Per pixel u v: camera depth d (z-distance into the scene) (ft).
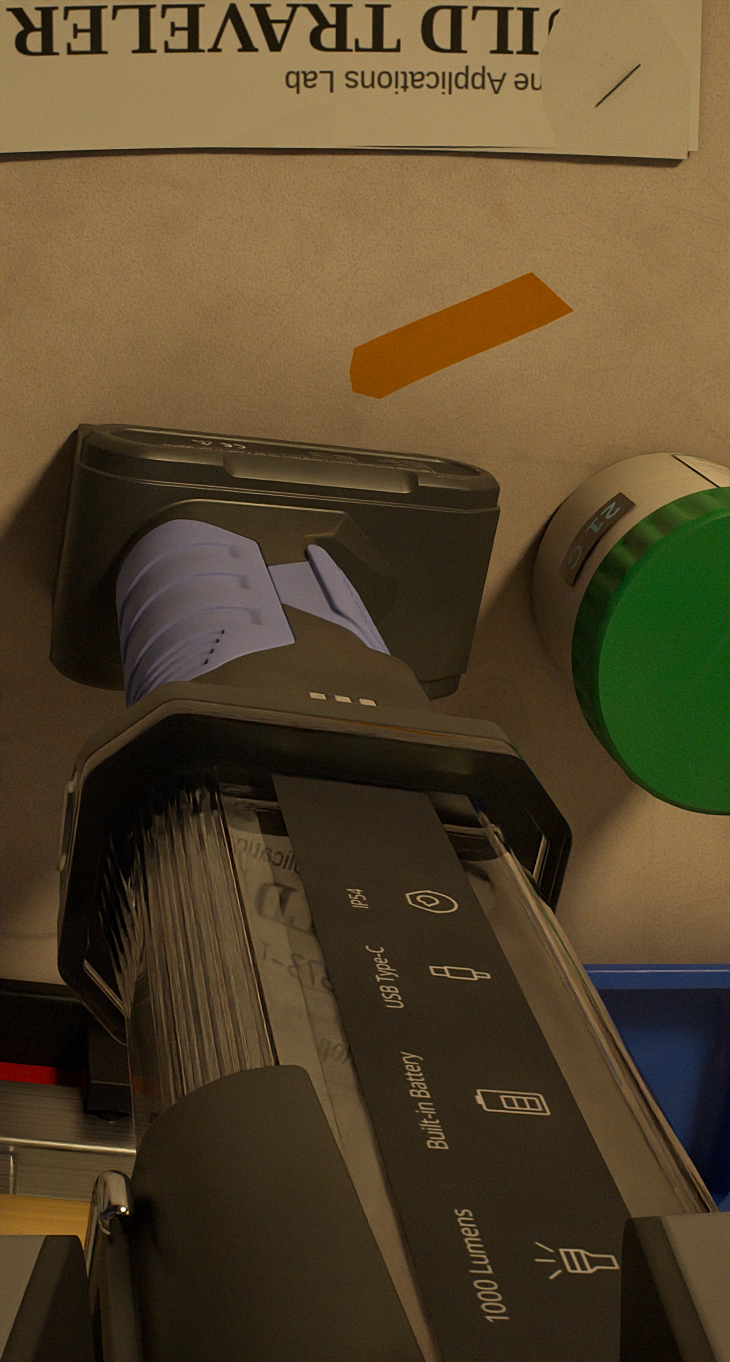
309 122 1.225
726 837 1.457
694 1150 1.541
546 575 1.317
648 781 1.201
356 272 1.268
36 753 1.346
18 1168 1.278
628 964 1.434
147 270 1.245
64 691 1.334
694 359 1.325
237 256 1.252
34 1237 0.336
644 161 1.272
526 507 1.342
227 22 1.194
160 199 1.231
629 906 1.463
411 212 1.260
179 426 1.284
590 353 1.312
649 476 1.282
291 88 1.215
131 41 1.189
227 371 1.277
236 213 1.242
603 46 1.235
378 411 1.302
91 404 1.269
